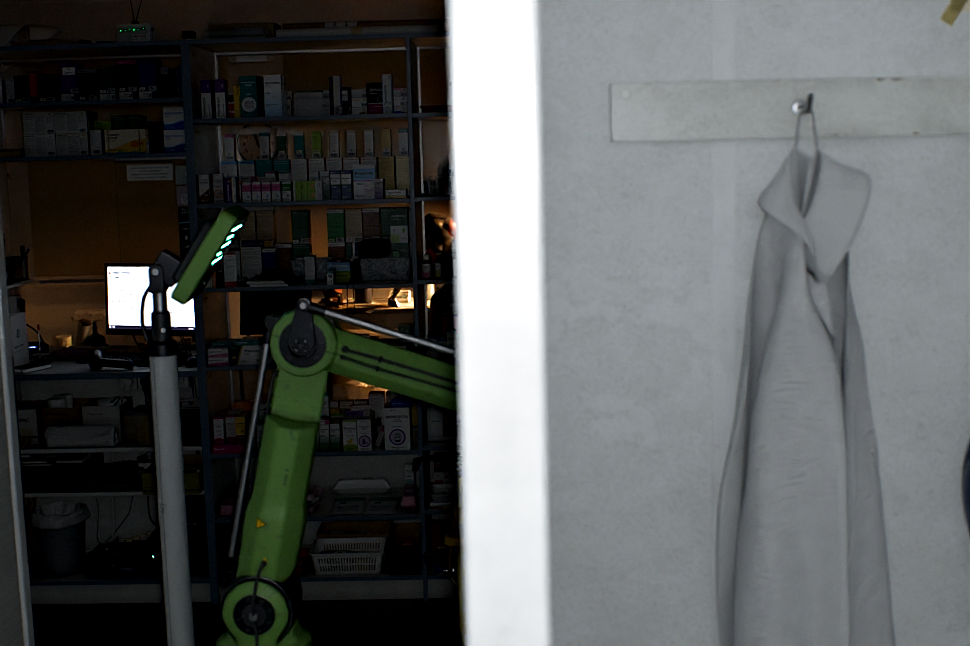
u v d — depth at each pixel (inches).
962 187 69.10
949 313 70.02
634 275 69.97
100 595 192.65
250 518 91.32
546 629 34.59
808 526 66.58
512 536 34.20
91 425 190.35
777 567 66.35
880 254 69.64
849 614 70.55
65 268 334.96
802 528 66.61
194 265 90.09
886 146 68.87
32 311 337.31
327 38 180.17
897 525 71.64
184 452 205.30
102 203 332.64
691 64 68.43
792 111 67.95
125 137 191.73
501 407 33.73
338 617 184.89
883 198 69.24
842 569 65.86
